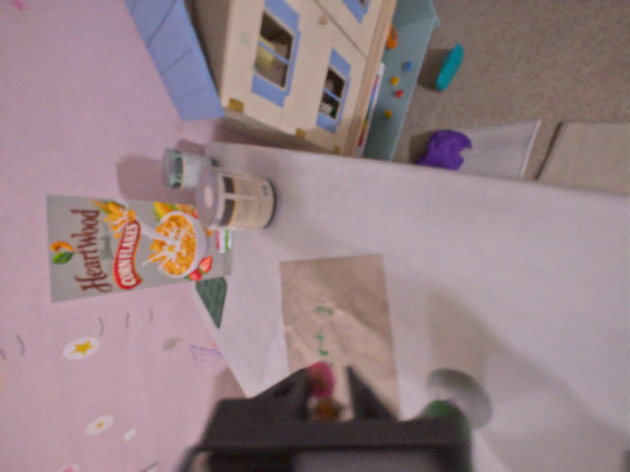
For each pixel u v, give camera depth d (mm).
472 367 205
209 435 72
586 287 154
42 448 706
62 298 354
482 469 200
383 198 266
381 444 64
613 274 146
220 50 432
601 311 150
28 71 449
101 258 386
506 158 709
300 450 67
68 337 656
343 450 66
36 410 660
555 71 632
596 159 581
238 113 476
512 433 184
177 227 471
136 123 597
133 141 606
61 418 716
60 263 350
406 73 882
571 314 160
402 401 254
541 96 655
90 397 758
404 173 247
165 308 837
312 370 131
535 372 174
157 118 625
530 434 176
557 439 165
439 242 223
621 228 143
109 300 699
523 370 179
